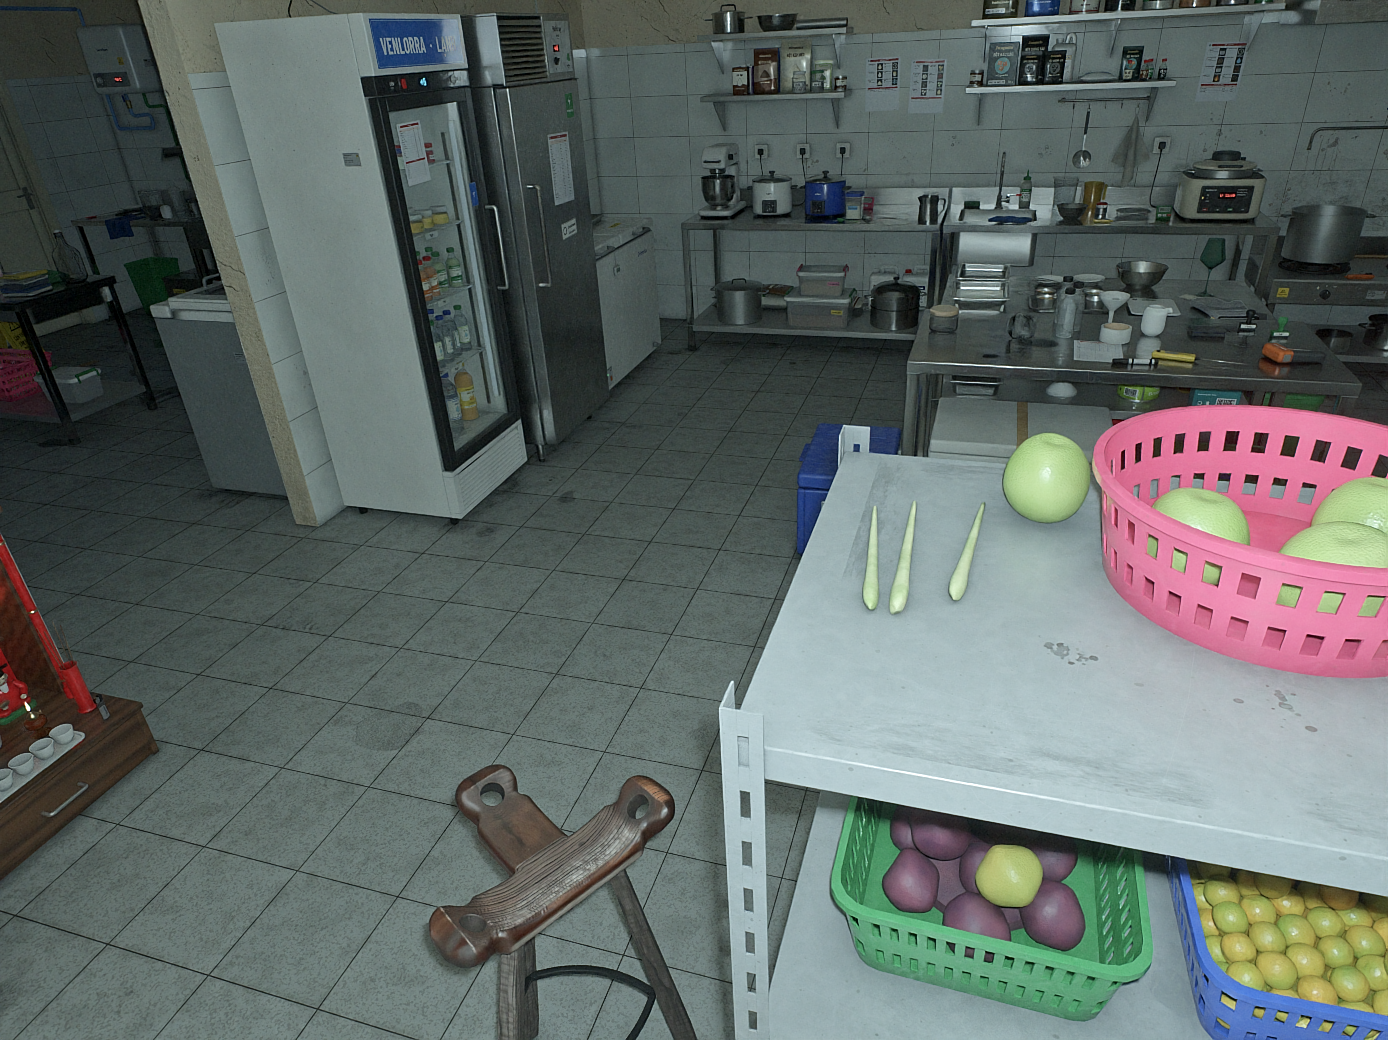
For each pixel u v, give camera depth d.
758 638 3.062
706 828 2.337
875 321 5.583
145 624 3.323
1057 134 5.335
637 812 2.397
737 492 4.051
